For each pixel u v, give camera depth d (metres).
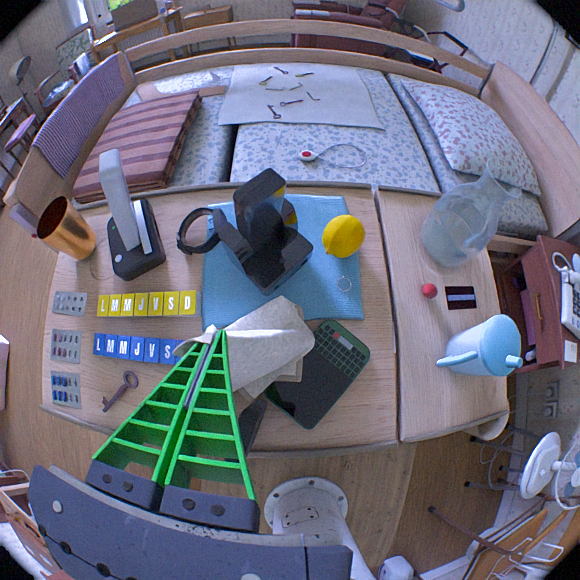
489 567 0.302
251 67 0.912
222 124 0.767
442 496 0.878
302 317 0.359
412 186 0.705
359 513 0.317
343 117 0.785
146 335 0.354
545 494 0.441
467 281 0.385
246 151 0.732
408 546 0.788
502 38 0.519
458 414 0.323
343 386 0.327
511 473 0.837
